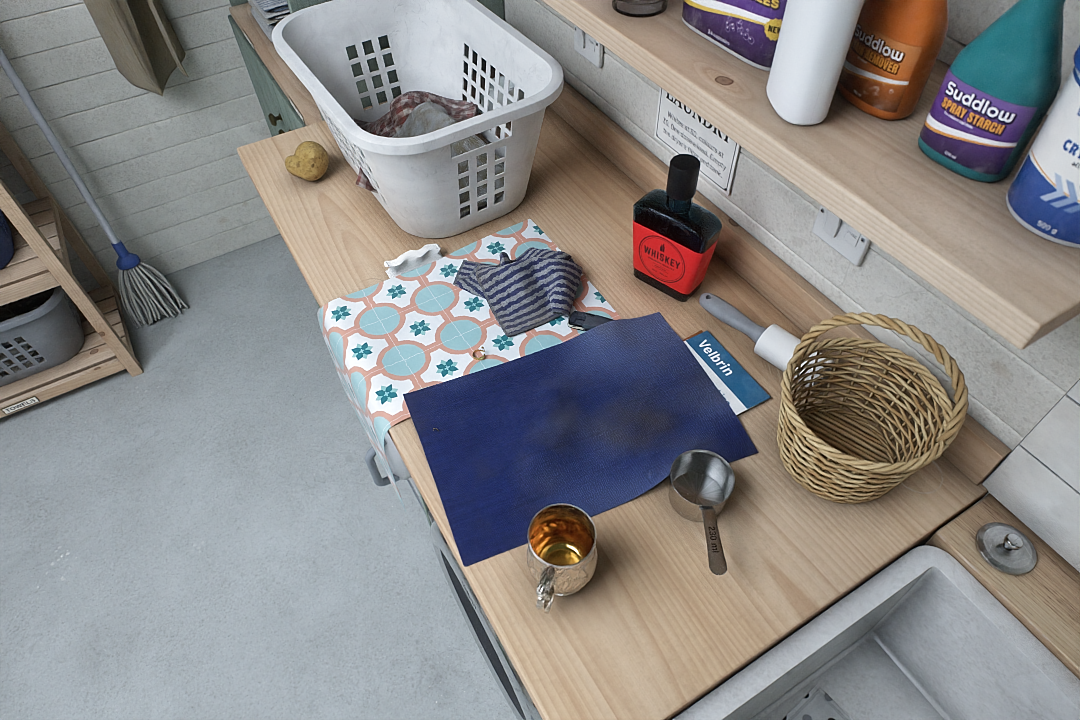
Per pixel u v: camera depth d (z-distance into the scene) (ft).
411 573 5.895
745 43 2.370
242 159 4.603
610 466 3.053
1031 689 2.630
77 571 5.969
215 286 8.163
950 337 2.855
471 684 5.326
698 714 2.482
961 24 2.304
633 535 2.851
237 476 6.530
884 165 2.025
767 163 2.176
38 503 6.393
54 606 5.779
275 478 6.508
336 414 6.959
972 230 1.837
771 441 3.123
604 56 4.193
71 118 6.697
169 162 7.447
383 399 3.304
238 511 6.299
